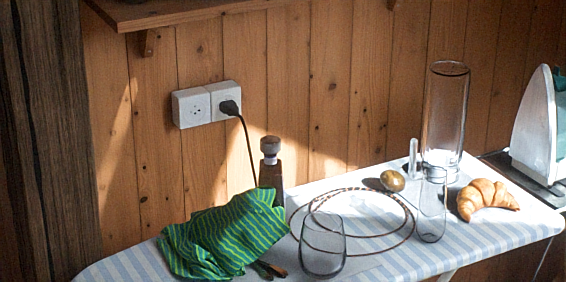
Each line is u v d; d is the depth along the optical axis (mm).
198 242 1697
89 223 1816
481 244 1739
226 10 1724
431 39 2274
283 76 2107
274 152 1725
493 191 1831
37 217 1755
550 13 2435
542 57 2489
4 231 2437
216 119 2014
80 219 1803
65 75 1667
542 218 1821
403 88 2296
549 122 1885
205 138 2074
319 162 2265
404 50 2247
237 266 1631
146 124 1986
